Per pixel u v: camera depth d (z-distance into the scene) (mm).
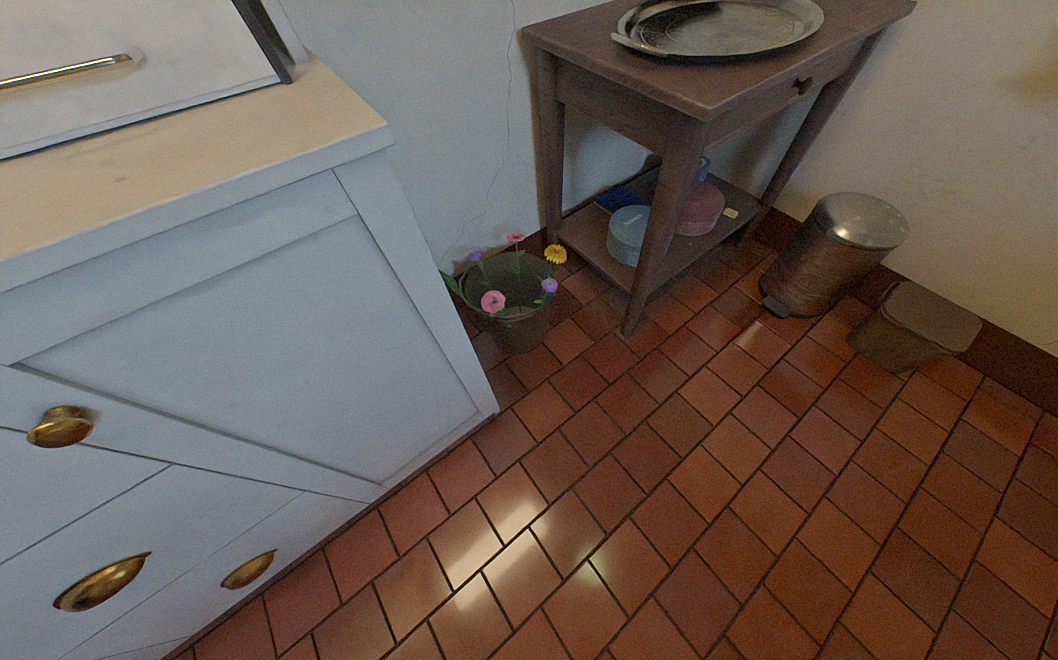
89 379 316
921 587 799
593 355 1166
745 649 747
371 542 876
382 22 623
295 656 758
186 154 292
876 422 1025
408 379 631
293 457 560
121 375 331
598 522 896
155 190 264
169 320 326
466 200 995
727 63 614
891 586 802
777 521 881
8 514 341
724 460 967
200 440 425
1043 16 701
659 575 824
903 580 807
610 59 637
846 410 1039
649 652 749
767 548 856
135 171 279
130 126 323
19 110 280
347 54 621
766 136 1222
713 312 1255
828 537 859
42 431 289
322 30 580
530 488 938
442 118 801
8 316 252
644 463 967
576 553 853
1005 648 738
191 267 304
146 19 295
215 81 336
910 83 890
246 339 386
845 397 1062
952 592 793
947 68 831
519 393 1095
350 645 767
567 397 1084
